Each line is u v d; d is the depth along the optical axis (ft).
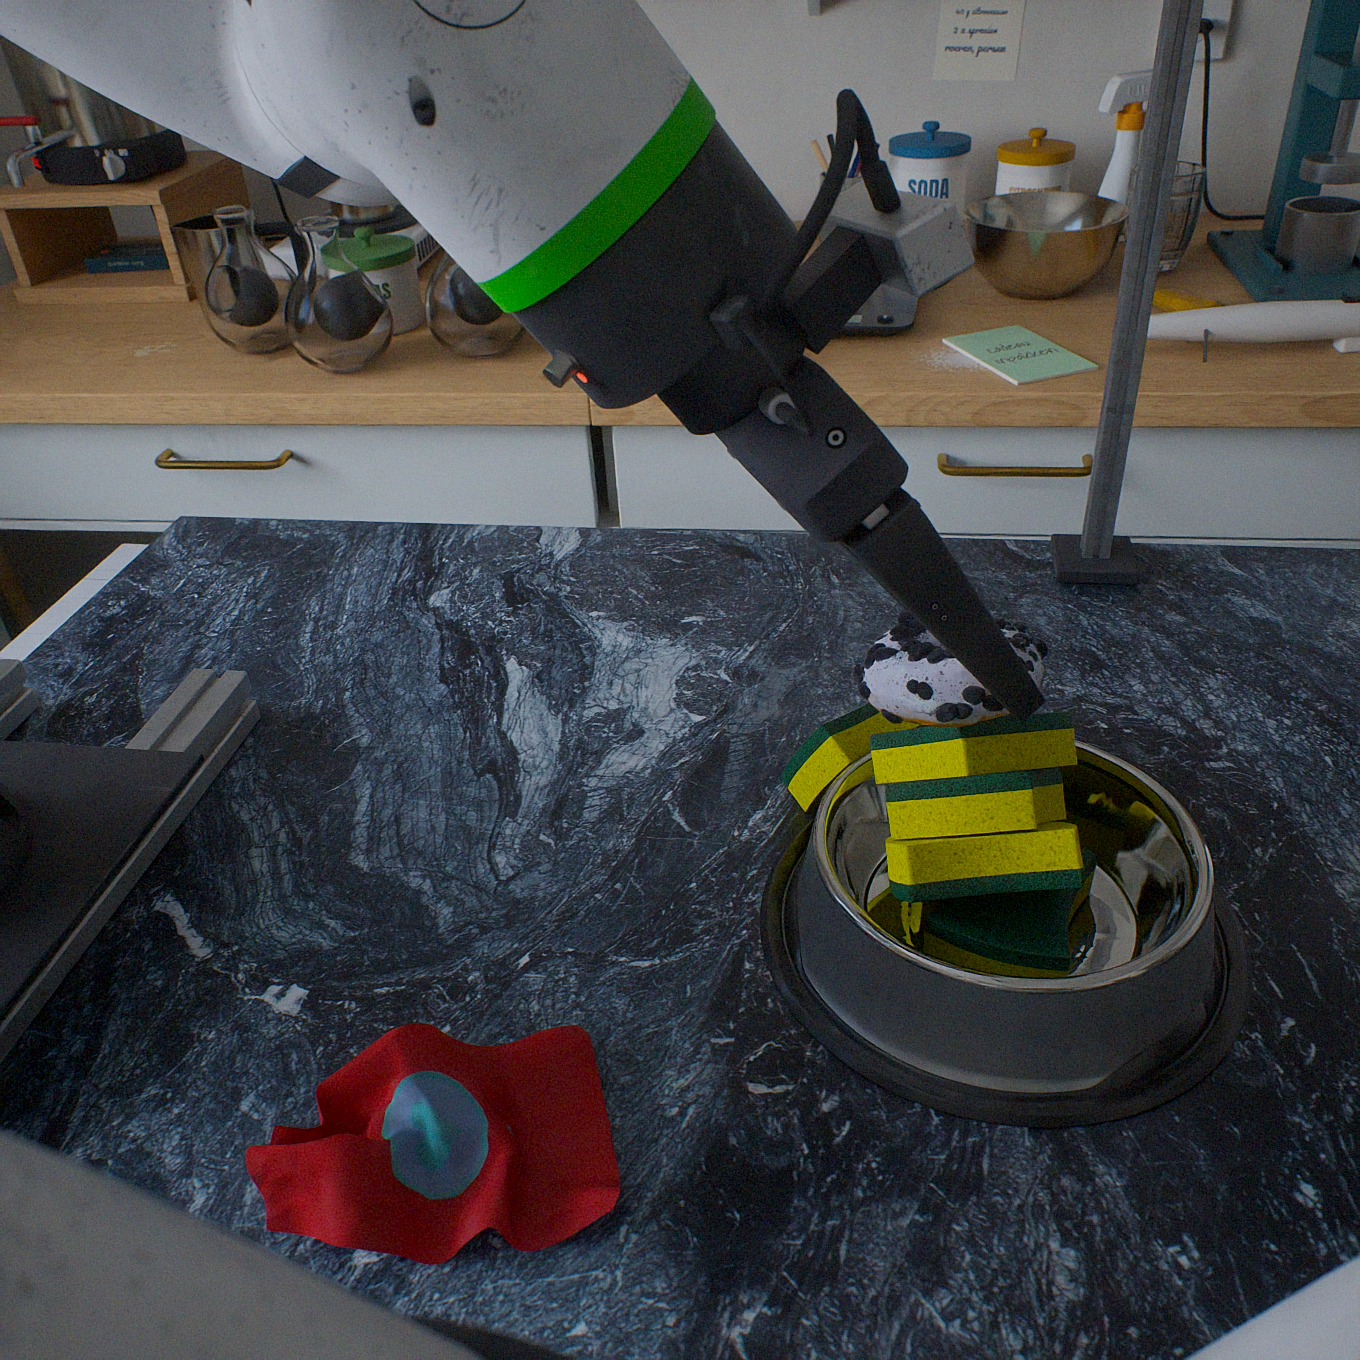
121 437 4.366
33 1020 2.039
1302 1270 1.567
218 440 4.315
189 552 3.439
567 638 2.943
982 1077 1.808
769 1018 1.953
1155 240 2.593
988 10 5.015
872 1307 1.559
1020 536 4.098
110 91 1.536
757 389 1.474
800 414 1.318
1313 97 4.381
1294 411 3.607
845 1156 1.741
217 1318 0.438
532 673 2.824
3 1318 0.369
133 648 3.021
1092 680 2.673
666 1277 1.608
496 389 3.975
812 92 5.288
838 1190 1.697
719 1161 1.746
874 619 2.934
